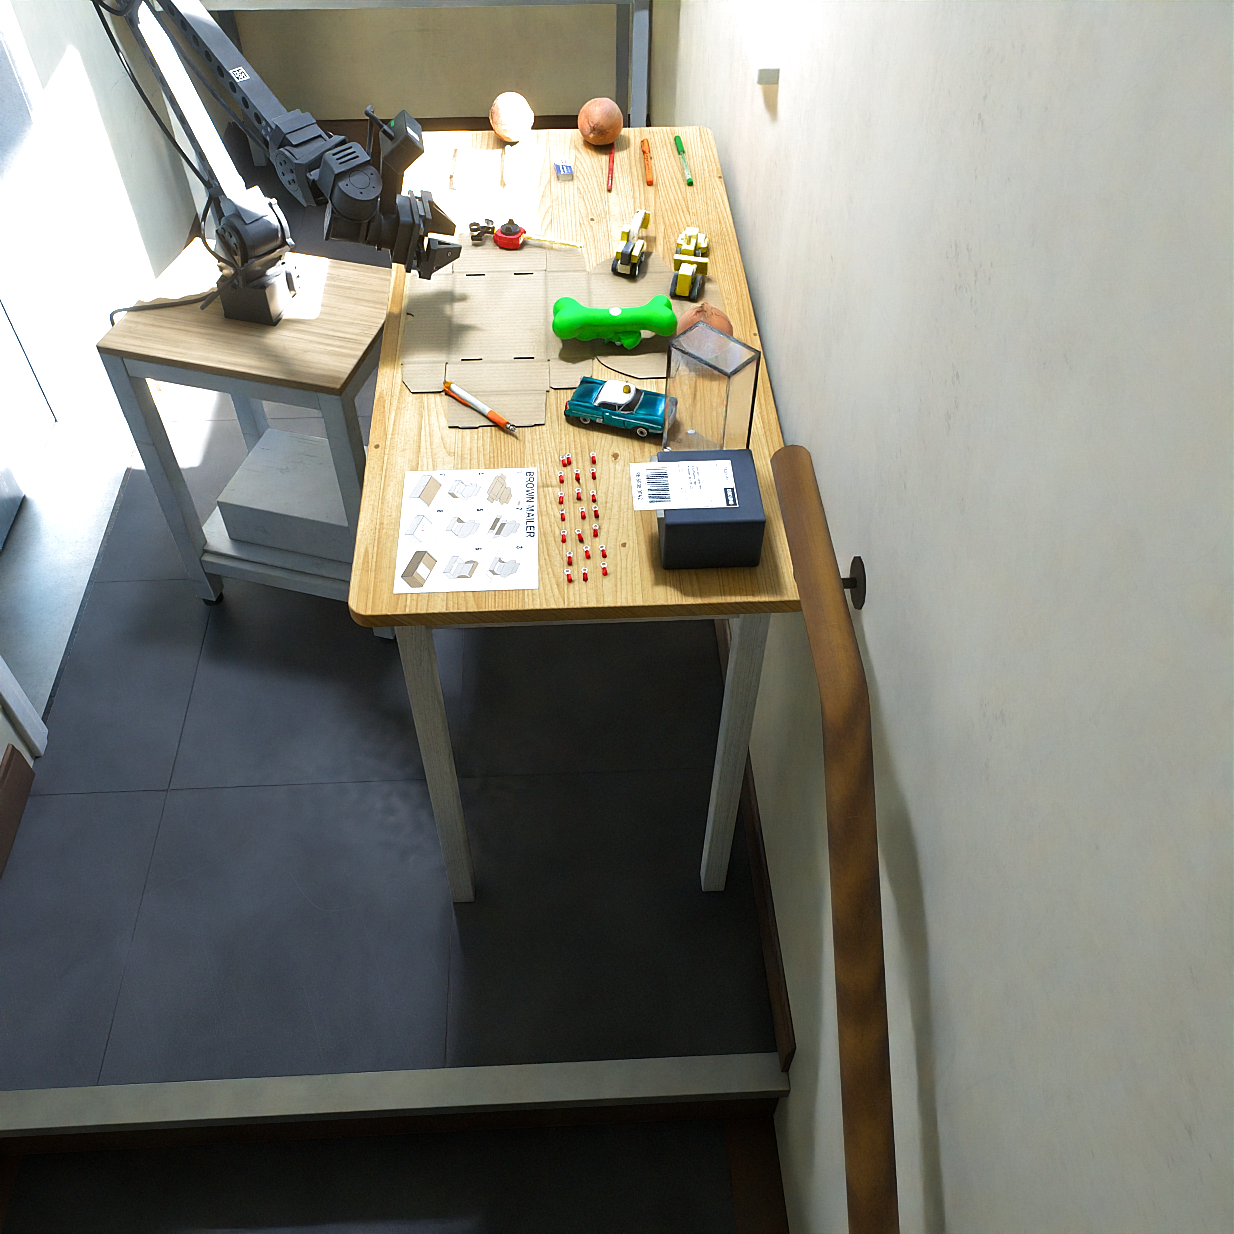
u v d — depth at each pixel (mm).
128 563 2337
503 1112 1740
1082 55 640
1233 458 509
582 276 1666
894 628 1044
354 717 2084
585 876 1875
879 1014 934
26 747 1996
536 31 3237
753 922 1822
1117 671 623
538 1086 1652
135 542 2377
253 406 2236
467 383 1501
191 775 2002
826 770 962
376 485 1376
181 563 2337
